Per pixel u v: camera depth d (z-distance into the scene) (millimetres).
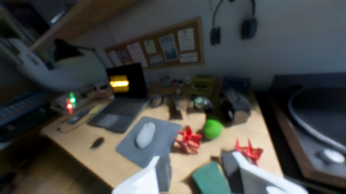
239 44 461
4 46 1808
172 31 530
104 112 593
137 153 335
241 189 62
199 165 265
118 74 611
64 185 1040
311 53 390
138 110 521
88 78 1279
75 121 599
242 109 280
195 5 439
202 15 451
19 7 675
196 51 544
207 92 466
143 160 311
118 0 420
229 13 413
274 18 373
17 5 668
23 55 1722
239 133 305
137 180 62
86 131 509
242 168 61
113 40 733
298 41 385
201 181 217
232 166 64
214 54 529
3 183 1141
